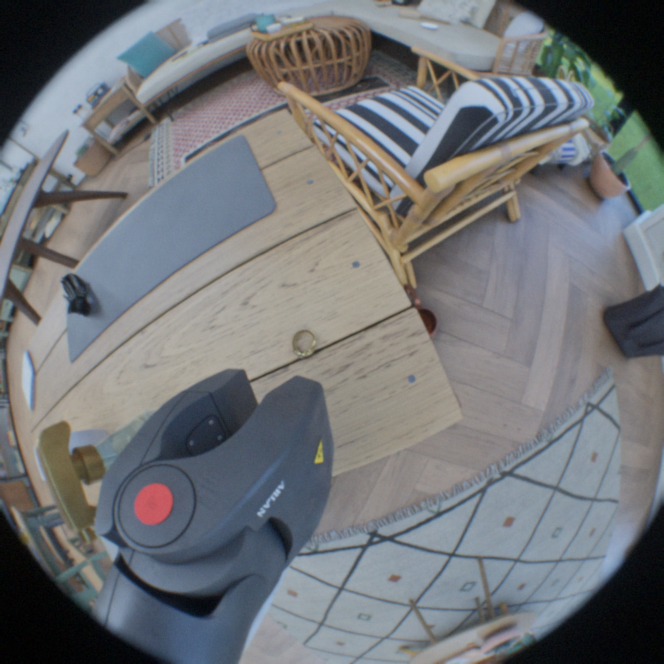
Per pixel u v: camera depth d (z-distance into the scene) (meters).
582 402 0.695
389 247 0.750
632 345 0.560
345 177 0.734
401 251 0.719
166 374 0.243
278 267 0.237
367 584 0.721
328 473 0.135
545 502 0.653
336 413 0.213
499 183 0.651
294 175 0.250
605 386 0.670
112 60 0.603
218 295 0.244
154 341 0.250
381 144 0.652
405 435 0.201
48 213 1.470
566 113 0.217
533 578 0.551
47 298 1.322
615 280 0.711
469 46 0.510
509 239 0.836
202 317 0.243
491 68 0.572
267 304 0.234
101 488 0.061
